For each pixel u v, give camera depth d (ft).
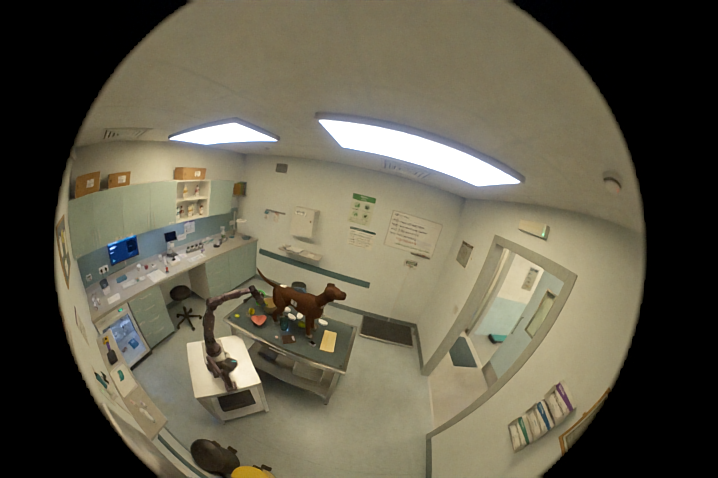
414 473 2.315
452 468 1.687
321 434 3.746
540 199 2.474
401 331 9.510
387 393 5.785
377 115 2.230
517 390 1.896
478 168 2.646
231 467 1.334
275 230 10.202
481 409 2.564
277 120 3.035
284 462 2.425
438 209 8.197
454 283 7.154
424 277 9.302
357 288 10.232
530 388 1.584
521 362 2.226
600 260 0.856
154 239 4.812
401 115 2.021
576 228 1.574
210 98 1.625
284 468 2.212
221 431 2.585
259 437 3.000
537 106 0.568
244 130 3.437
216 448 1.465
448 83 0.996
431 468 2.265
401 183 8.213
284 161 8.930
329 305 10.902
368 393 5.703
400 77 1.162
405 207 8.505
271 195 9.633
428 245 8.748
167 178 4.715
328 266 10.182
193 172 5.433
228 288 8.713
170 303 6.059
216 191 7.113
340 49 0.881
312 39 0.744
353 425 4.272
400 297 9.895
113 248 2.509
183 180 5.034
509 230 4.131
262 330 4.490
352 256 9.742
